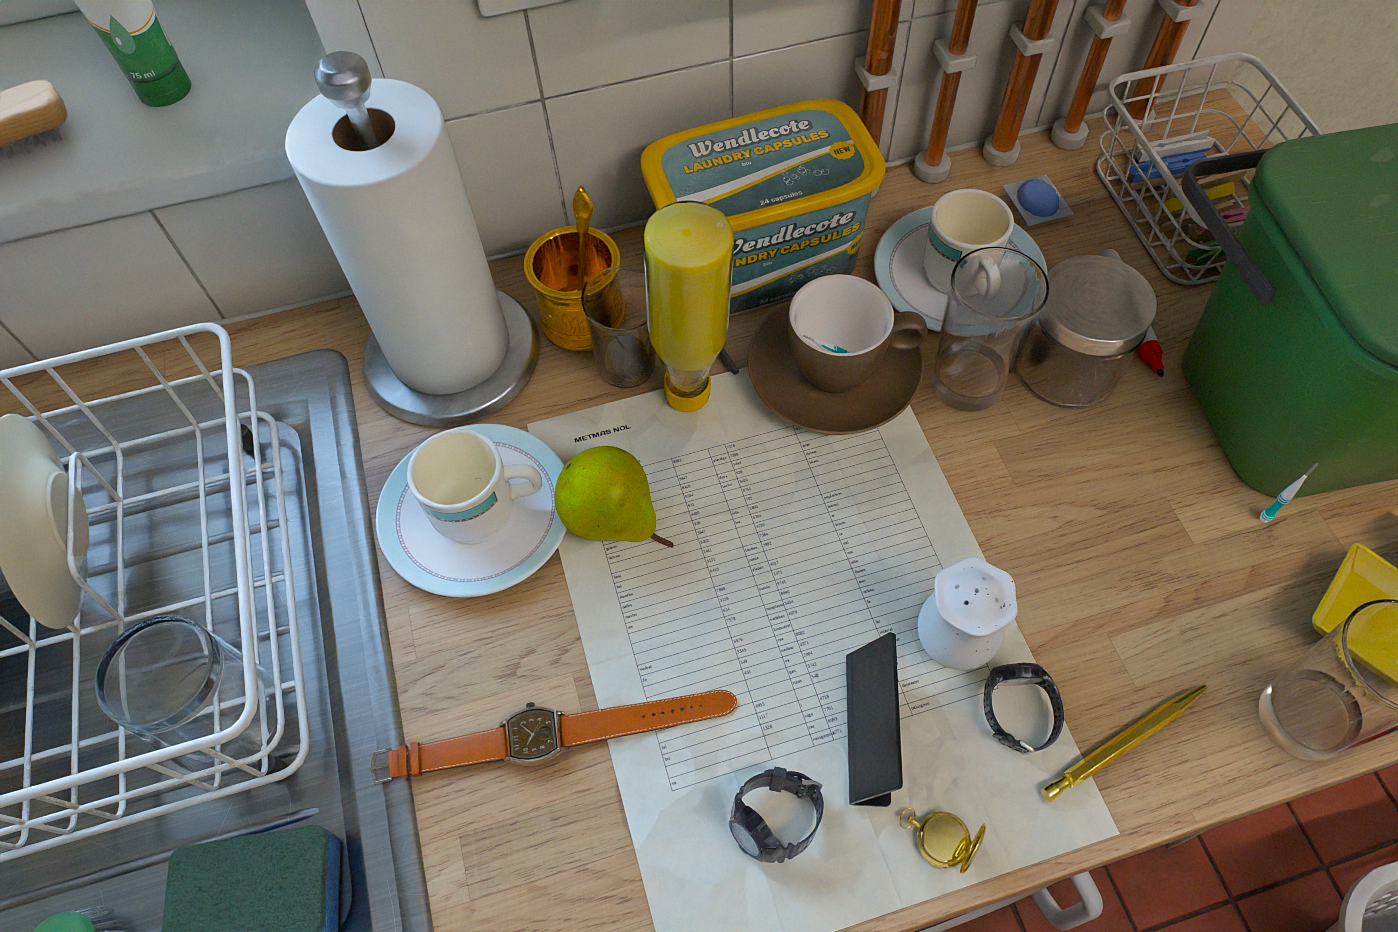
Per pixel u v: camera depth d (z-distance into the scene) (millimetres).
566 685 702
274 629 650
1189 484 773
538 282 791
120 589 723
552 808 660
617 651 713
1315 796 1532
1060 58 905
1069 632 714
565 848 648
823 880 634
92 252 775
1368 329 594
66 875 649
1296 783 659
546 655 714
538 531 754
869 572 740
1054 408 810
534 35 733
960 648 657
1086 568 739
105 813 621
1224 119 975
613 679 703
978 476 780
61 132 749
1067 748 672
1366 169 659
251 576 726
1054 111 960
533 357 835
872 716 654
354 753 679
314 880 612
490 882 638
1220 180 904
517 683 704
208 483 771
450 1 693
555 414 817
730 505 771
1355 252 624
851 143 801
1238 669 698
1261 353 708
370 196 629
